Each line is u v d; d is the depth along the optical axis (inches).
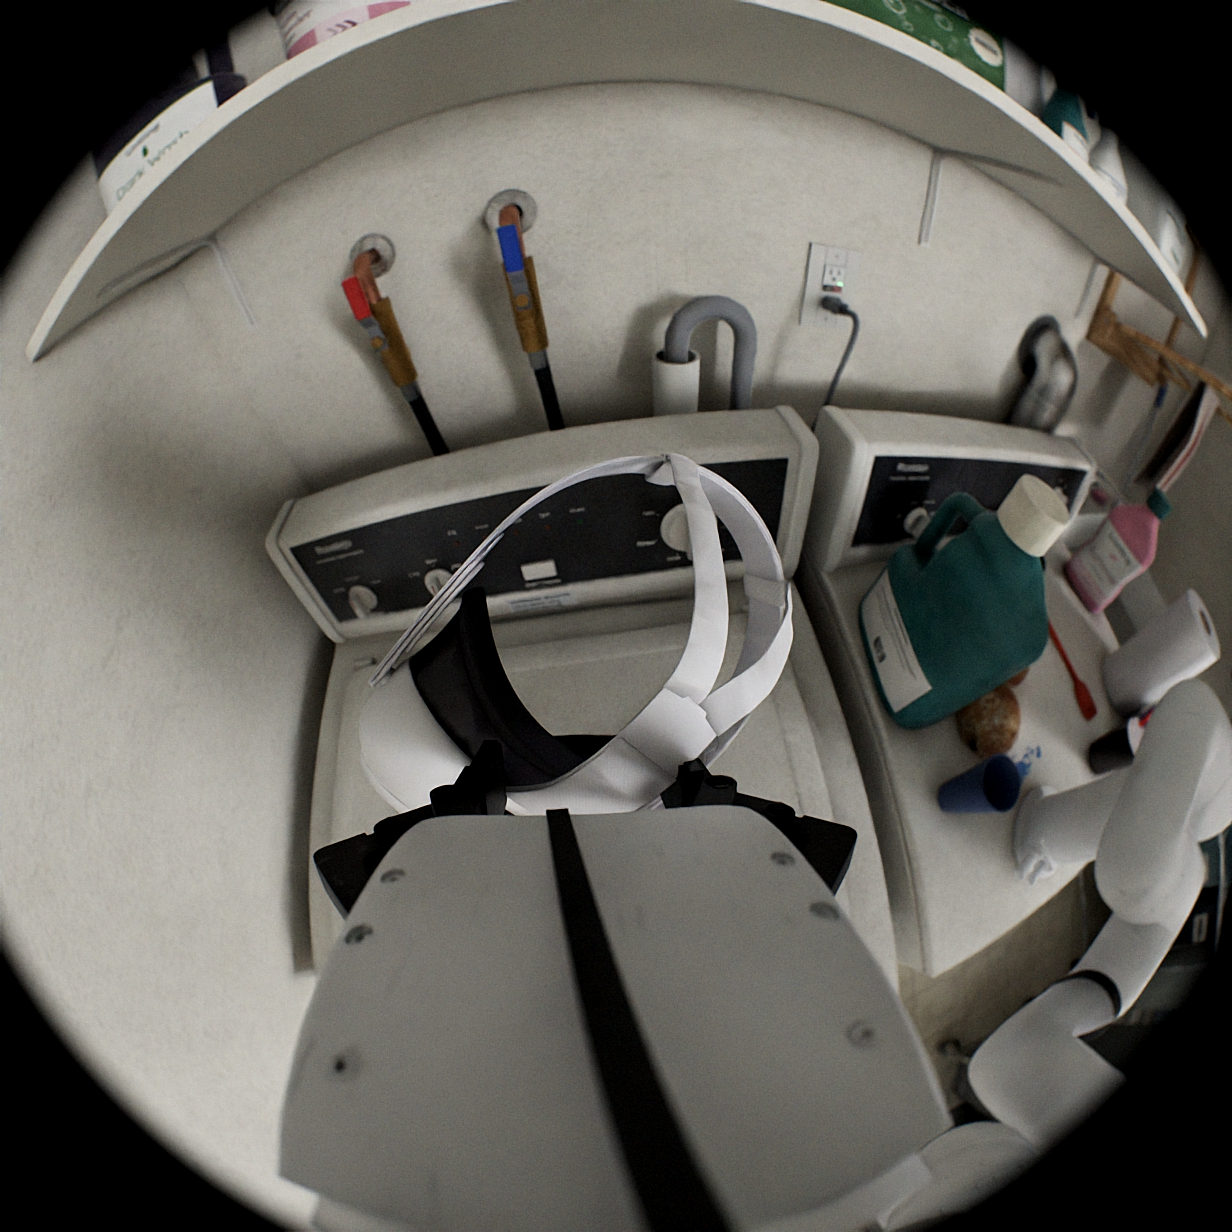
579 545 17.84
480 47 2.68
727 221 12.44
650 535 17.78
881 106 4.39
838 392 20.76
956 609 10.78
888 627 15.31
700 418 16.43
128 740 7.70
